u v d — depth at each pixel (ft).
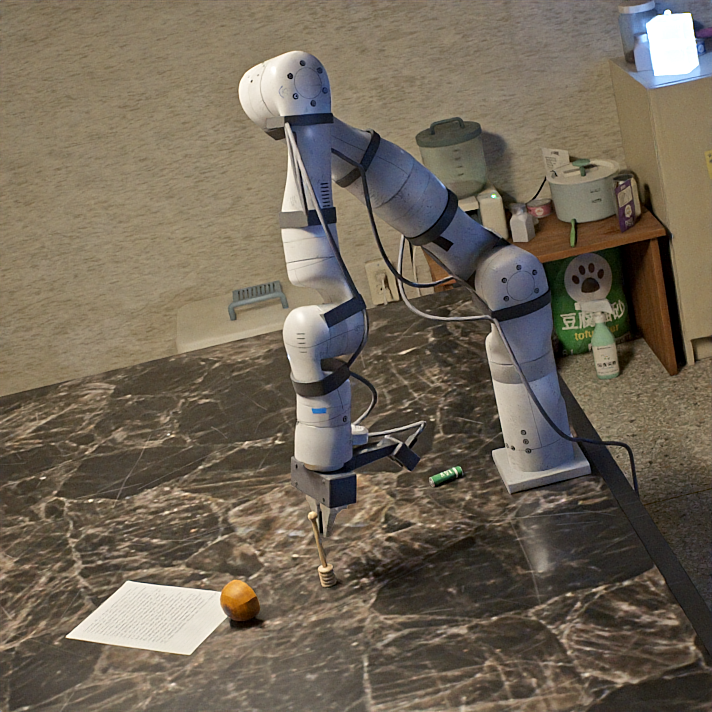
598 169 14.145
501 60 14.312
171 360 10.170
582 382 14.230
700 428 12.901
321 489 6.861
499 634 6.436
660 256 14.177
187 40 14.016
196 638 6.903
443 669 6.287
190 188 14.488
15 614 7.442
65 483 8.734
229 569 7.432
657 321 13.979
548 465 7.564
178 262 14.721
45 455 9.160
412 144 14.517
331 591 7.048
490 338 7.416
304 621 6.856
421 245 7.194
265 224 14.665
